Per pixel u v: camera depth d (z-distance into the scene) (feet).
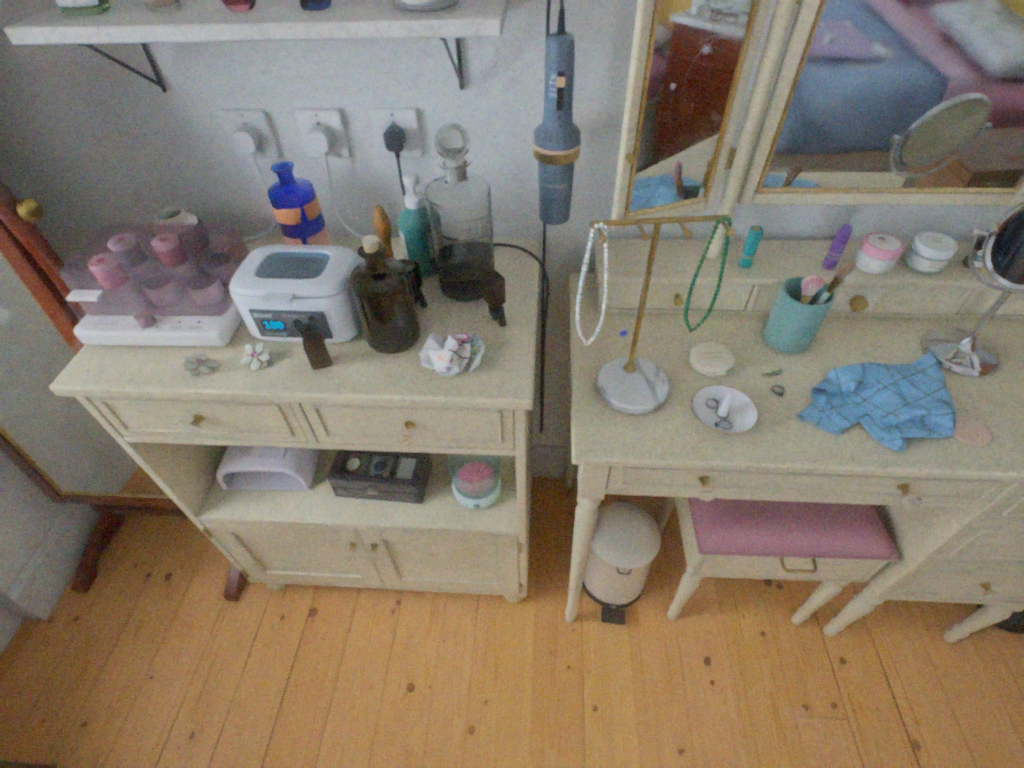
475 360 2.631
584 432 2.699
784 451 2.585
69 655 4.448
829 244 3.241
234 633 4.525
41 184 3.446
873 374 2.810
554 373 4.422
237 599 4.683
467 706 4.109
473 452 2.919
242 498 3.798
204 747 3.983
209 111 3.037
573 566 3.690
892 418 2.600
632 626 4.463
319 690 4.215
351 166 3.222
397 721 4.056
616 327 3.218
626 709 4.062
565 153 2.693
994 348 2.945
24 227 2.696
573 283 3.519
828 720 3.974
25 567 4.492
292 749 3.957
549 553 4.914
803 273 3.058
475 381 2.597
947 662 4.209
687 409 2.778
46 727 4.102
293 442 2.966
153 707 4.171
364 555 3.981
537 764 3.850
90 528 5.087
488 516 3.643
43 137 3.214
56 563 4.738
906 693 4.076
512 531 3.564
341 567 4.226
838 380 2.813
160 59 2.853
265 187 3.259
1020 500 2.713
